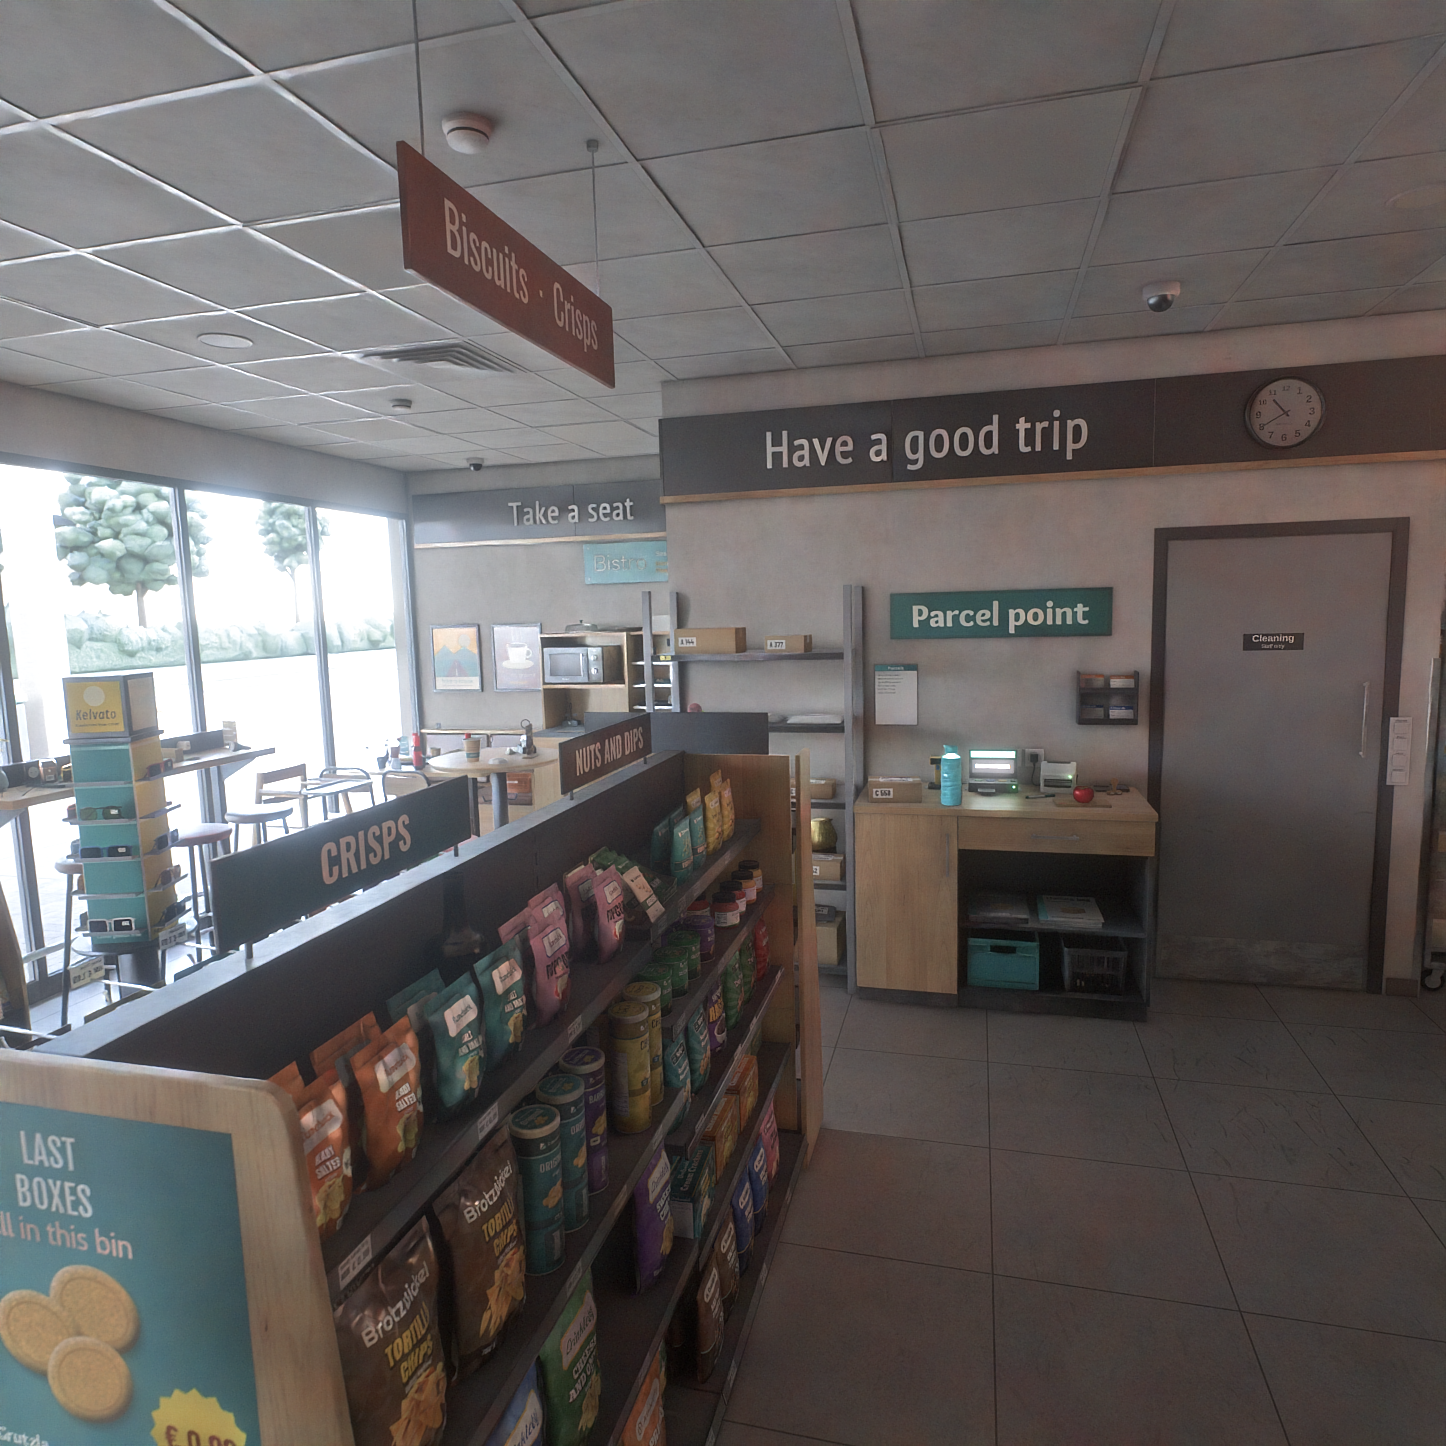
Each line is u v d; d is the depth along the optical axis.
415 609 7.464
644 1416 1.647
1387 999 4.109
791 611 4.624
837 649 4.478
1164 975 4.387
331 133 2.190
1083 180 2.529
